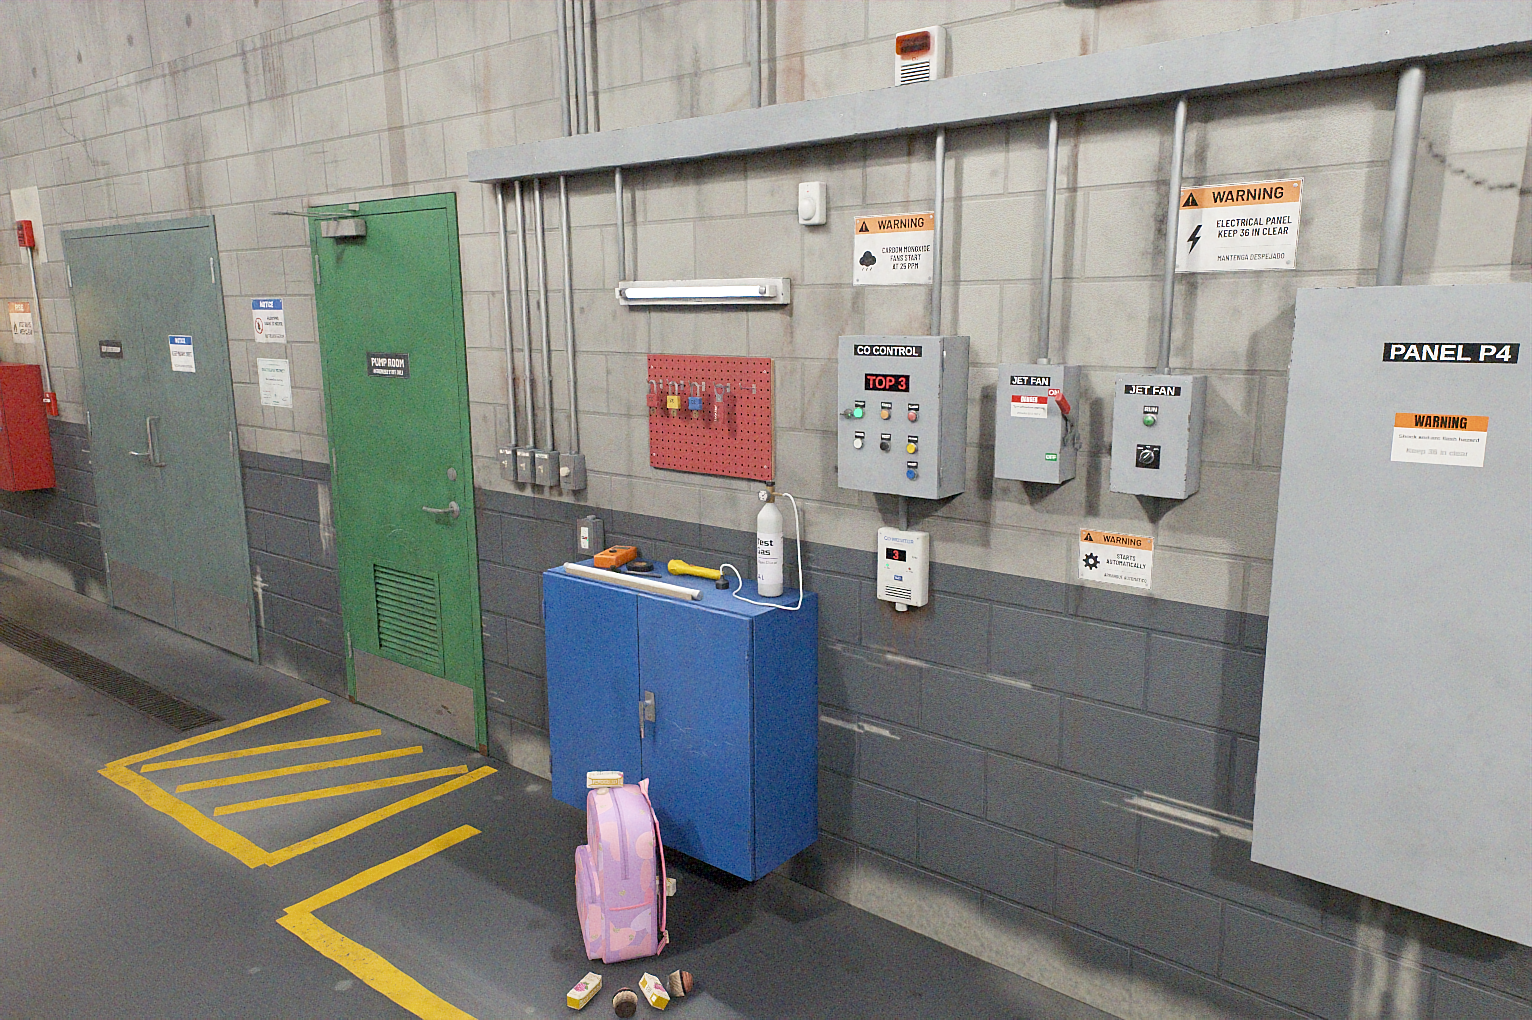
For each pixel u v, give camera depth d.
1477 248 2.012
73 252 6.041
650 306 3.357
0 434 6.571
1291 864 2.239
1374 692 2.092
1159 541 2.458
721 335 3.191
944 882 2.977
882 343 2.668
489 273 3.829
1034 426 2.496
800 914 3.157
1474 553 1.957
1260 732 2.237
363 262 4.298
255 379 5.010
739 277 3.115
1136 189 2.376
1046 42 2.454
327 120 4.317
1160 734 2.525
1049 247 2.458
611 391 3.526
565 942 3.031
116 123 5.482
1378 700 2.090
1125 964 2.672
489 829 3.685
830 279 2.917
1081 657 2.620
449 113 3.833
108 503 6.287
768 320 3.072
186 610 5.841
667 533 3.460
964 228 2.646
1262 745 2.238
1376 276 2.117
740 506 3.245
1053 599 2.644
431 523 4.277
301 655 5.133
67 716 4.768
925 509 2.835
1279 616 2.178
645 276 3.351
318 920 3.158
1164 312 2.316
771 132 2.846
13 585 7.028
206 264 5.113
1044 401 2.471
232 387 5.153
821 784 3.206
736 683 2.924
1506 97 1.957
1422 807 2.072
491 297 3.843
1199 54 2.165
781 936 3.049
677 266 3.260
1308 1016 2.415
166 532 5.855
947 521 2.799
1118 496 2.502
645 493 3.496
